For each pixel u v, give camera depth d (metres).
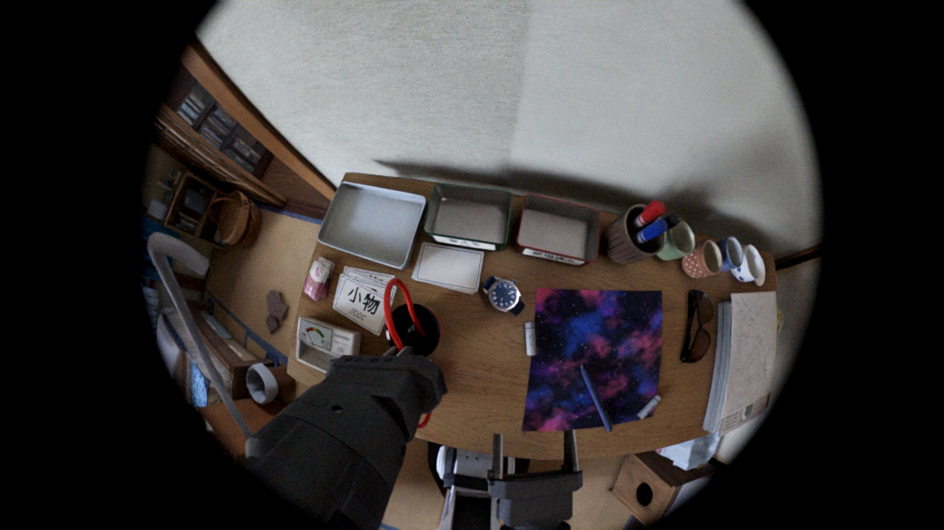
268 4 0.133
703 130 0.216
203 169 0.931
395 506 0.633
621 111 0.249
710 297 0.337
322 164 0.566
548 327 0.348
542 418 0.291
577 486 0.146
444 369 0.331
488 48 0.216
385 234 0.415
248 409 0.568
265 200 1.304
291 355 0.330
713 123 0.198
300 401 0.086
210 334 0.728
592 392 0.293
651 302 0.348
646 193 0.398
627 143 0.298
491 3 0.164
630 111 0.244
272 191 1.196
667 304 0.345
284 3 0.140
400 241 0.409
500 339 0.346
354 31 0.200
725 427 0.182
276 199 1.260
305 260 1.186
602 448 0.257
